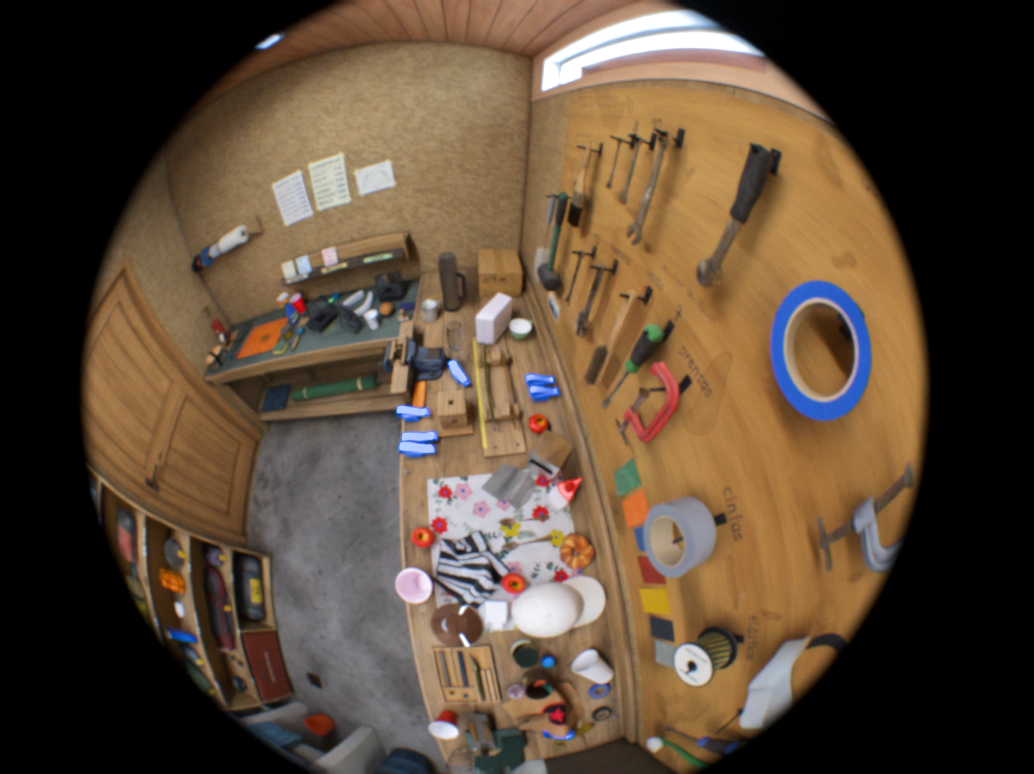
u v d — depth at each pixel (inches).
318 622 39.54
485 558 25.90
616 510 23.48
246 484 57.21
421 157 36.55
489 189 45.04
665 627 12.82
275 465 63.75
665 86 6.30
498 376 41.43
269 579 41.78
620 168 14.74
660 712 7.73
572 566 25.68
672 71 4.64
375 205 42.86
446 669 18.10
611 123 12.99
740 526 8.85
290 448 67.80
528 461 31.69
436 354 40.21
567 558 26.23
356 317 47.00
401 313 49.70
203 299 38.33
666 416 13.74
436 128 31.84
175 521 20.89
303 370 78.17
